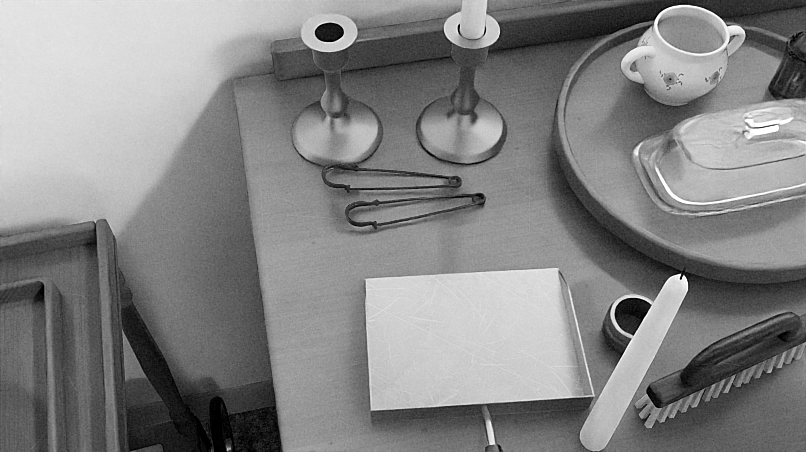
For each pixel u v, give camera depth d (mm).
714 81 756
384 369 660
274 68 831
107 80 841
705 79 750
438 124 794
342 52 703
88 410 784
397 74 853
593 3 855
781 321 596
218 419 1338
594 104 796
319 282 707
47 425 741
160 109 889
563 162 751
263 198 758
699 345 678
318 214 749
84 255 885
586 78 816
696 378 599
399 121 816
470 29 692
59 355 795
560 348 673
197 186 1003
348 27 704
